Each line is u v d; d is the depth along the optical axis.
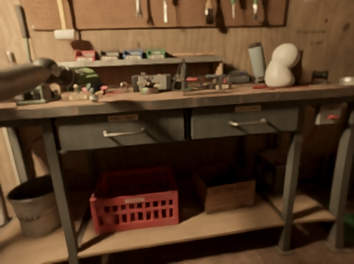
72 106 0.788
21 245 1.075
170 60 1.261
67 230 0.948
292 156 1.031
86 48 1.324
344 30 1.542
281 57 0.991
